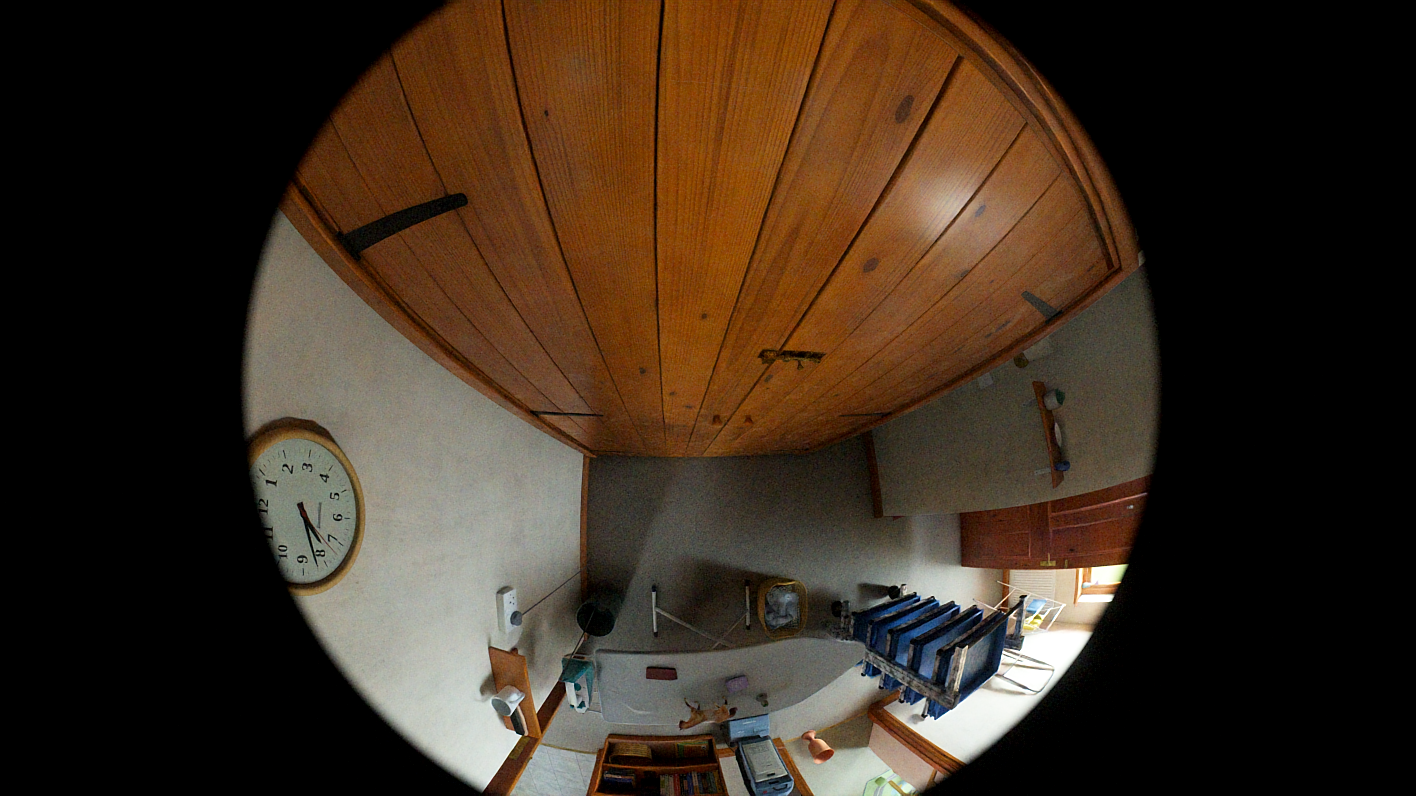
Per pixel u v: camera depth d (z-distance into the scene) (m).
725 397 0.759
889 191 0.203
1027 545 1.002
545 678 0.644
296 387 0.114
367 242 0.166
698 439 1.286
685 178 0.212
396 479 0.321
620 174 0.202
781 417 0.975
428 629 0.268
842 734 0.934
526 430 0.943
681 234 0.275
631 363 0.556
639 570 1.508
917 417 1.500
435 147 0.119
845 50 0.089
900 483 1.594
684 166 0.200
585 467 1.668
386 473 0.297
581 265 0.305
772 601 1.375
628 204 0.234
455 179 0.159
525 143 0.153
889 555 1.666
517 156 0.162
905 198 0.205
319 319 0.150
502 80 0.094
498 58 0.075
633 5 0.066
